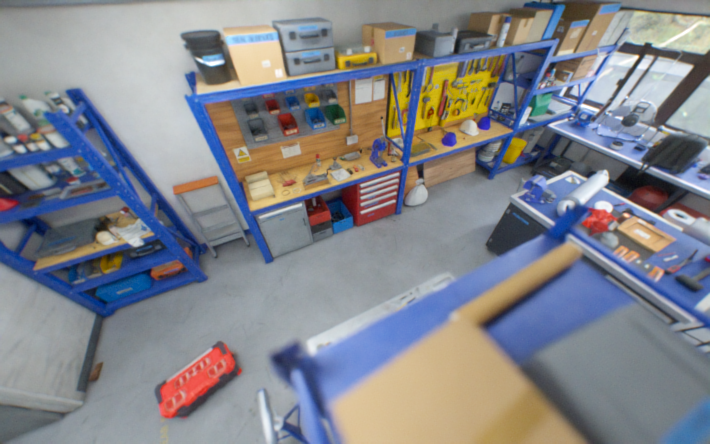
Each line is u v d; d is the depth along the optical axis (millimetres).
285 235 2945
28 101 1686
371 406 490
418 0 2478
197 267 2783
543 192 2427
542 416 475
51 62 1696
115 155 2002
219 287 2868
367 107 2906
